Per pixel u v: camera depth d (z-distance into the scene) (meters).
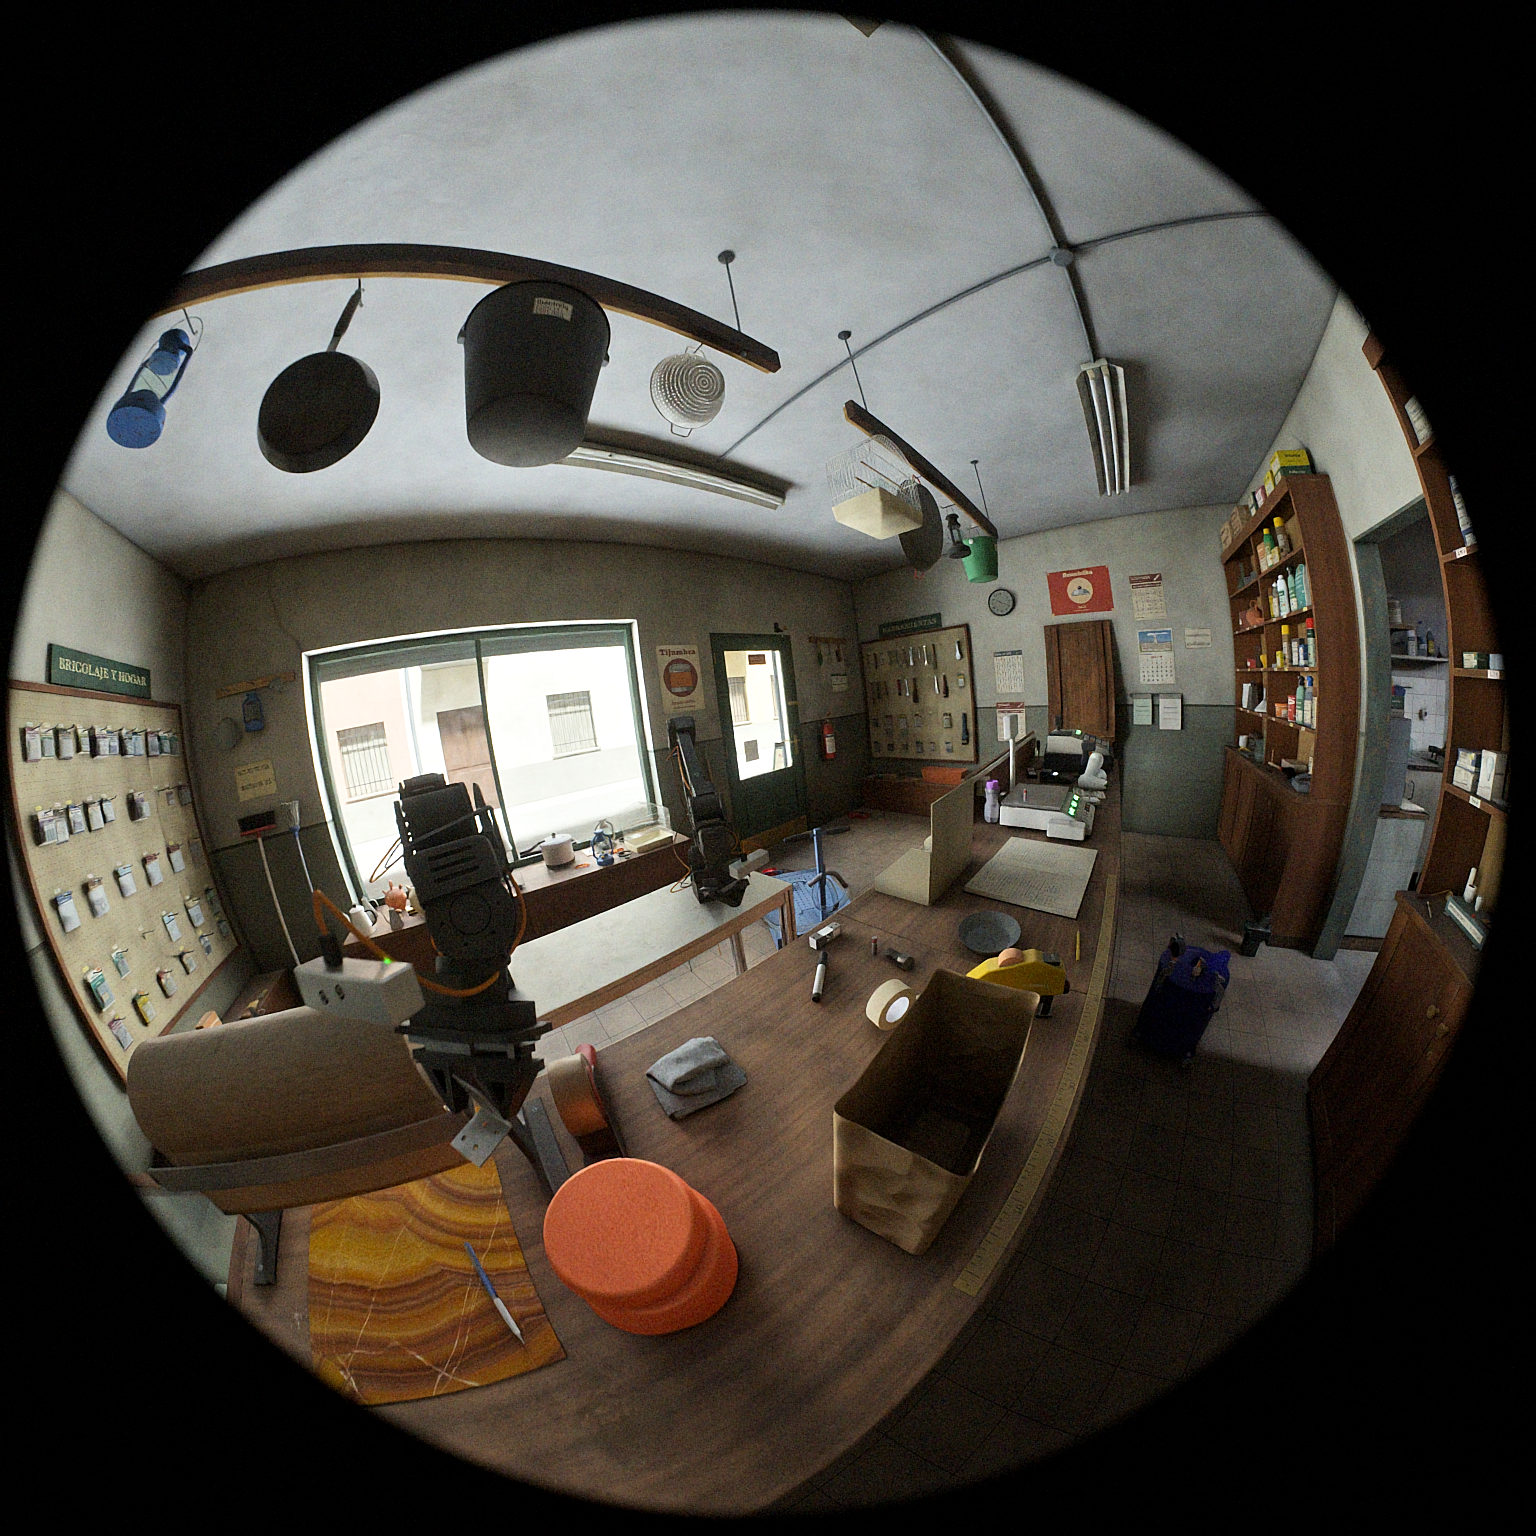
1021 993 0.295
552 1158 0.315
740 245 0.527
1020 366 0.928
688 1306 0.121
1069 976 0.517
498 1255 0.165
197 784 0.844
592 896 2.307
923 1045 0.374
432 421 0.903
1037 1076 0.357
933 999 0.367
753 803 3.684
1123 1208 0.365
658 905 1.136
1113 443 1.183
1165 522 1.806
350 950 1.304
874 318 0.824
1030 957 0.468
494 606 2.121
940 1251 0.180
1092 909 0.674
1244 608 1.465
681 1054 0.490
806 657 4.046
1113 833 0.990
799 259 0.585
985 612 3.367
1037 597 2.925
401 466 1.057
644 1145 0.357
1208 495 1.336
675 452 1.649
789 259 0.585
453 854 0.207
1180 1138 0.448
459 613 1.975
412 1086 0.199
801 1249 0.214
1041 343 0.763
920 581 3.828
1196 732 2.024
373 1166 0.148
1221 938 1.107
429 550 1.776
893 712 4.459
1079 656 2.696
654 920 1.046
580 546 2.455
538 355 0.357
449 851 0.189
